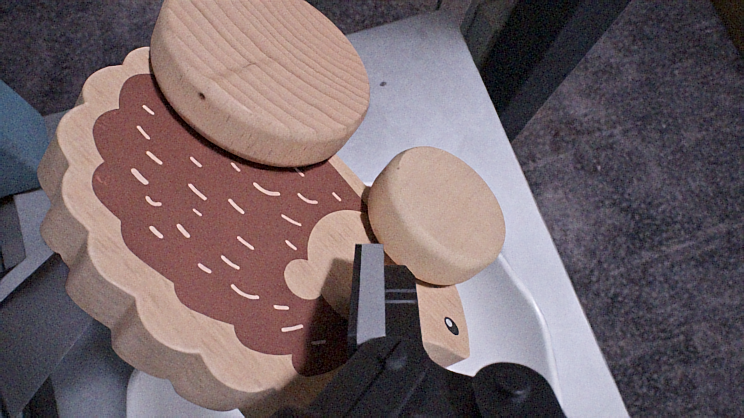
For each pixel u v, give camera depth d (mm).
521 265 360
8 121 303
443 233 141
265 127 131
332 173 160
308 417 72
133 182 123
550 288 357
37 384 115
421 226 138
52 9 1155
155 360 114
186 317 112
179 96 132
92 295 115
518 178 376
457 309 156
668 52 1237
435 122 382
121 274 110
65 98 1106
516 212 369
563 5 369
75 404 319
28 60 1122
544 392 83
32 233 343
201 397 118
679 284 1096
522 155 1145
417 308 111
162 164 130
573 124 1172
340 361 126
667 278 1098
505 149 381
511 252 362
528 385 82
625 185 1144
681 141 1180
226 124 131
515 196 372
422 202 144
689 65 1232
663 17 1260
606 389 343
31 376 113
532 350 307
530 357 309
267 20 152
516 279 306
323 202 151
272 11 156
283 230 138
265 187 143
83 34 1146
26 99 1100
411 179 147
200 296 116
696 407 1035
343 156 371
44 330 118
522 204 371
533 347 306
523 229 367
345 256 145
